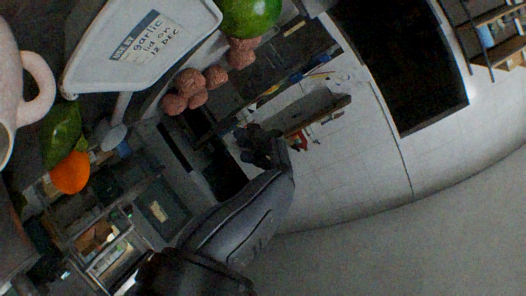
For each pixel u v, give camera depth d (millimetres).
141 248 3270
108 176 3015
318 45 1300
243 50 289
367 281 1552
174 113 366
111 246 1393
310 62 1544
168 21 105
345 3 3078
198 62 329
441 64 2366
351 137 2066
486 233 836
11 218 64
